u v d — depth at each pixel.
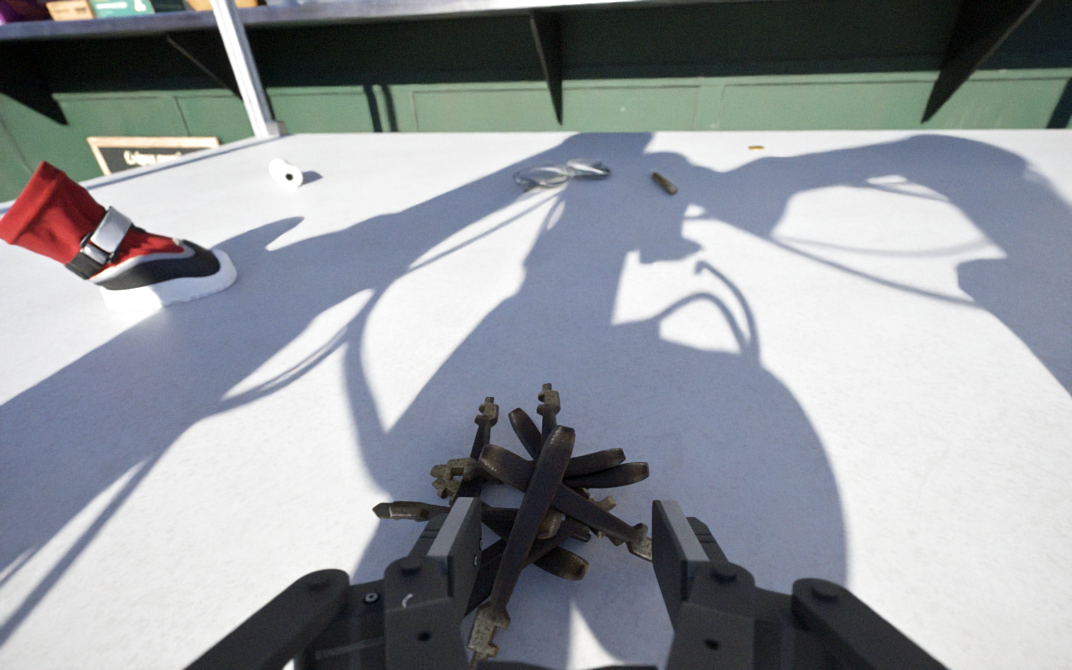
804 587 0.100
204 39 1.223
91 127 1.643
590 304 0.330
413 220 0.501
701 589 0.099
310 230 0.486
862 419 0.225
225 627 0.155
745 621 0.082
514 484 0.162
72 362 0.294
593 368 0.267
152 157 1.624
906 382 0.246
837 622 0.089
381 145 0.874
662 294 0.339
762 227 0.443
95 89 1.552
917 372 0.253
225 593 0.165
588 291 0.347
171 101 1.512
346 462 0.214
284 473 0.210
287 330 0.316
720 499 0.190
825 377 0.252
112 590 0.167
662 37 1.128
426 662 0.073
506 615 0.145
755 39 1.089
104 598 0.165
